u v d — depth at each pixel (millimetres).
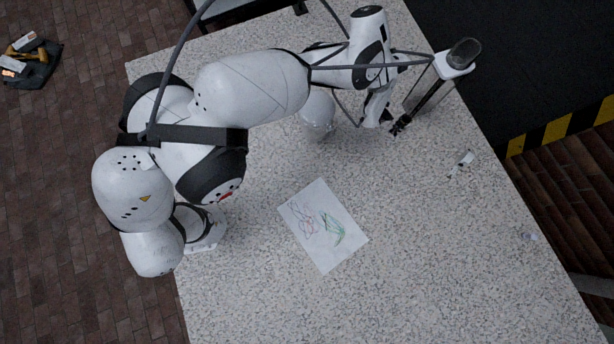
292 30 1075
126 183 324
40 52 1968
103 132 1902
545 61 1107
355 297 820
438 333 787
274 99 340
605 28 889
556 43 1043
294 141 955
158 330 1564
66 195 1793
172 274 1639
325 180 915
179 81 356
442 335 785
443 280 822
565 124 931
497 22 1239
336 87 588
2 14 2208
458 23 1453
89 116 1937
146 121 323
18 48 1956
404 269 834
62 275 1664
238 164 342
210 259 864
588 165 920
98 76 2018
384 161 924
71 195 1792
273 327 807
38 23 2170
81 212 1760
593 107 832
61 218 1755
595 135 867
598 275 1046
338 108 981
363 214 882
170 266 529
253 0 1857
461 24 1437
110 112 1938
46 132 1917
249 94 312
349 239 863
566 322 781
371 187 903
